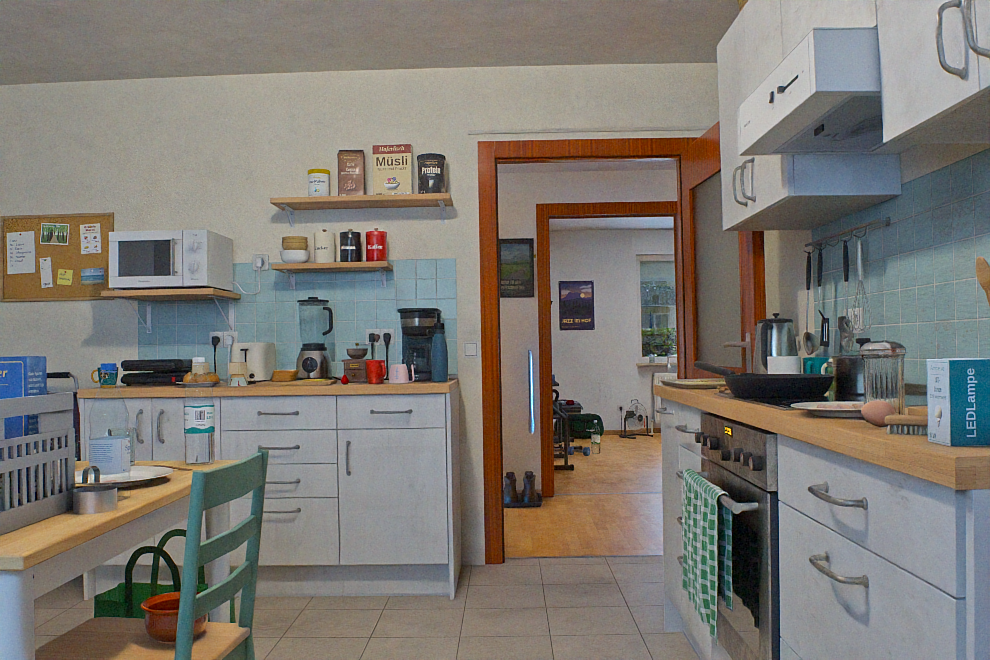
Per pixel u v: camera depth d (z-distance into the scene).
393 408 3.470
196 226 4.085
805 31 2.147
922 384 2.204
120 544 1.658
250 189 4.085
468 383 4.044
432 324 3.774
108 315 4.083
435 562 3.452
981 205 1.920
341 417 3.473
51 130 4.110
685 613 2.638
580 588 3.577
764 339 2.748
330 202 3.885
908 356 2.303
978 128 1.595
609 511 5.253
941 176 2.100
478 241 4.059
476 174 4.067
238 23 3.453
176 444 3.483
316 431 3.474
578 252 9.875
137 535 1.737
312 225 4.075
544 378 5.823
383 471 3.465
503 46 3.802
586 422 9.437
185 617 1.462
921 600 1.100
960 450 1.030
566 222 9.247
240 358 3.740
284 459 3.473
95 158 4.103
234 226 4.082
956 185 2.028
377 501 3.462
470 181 4.067
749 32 2.641
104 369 1.694
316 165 4.082
